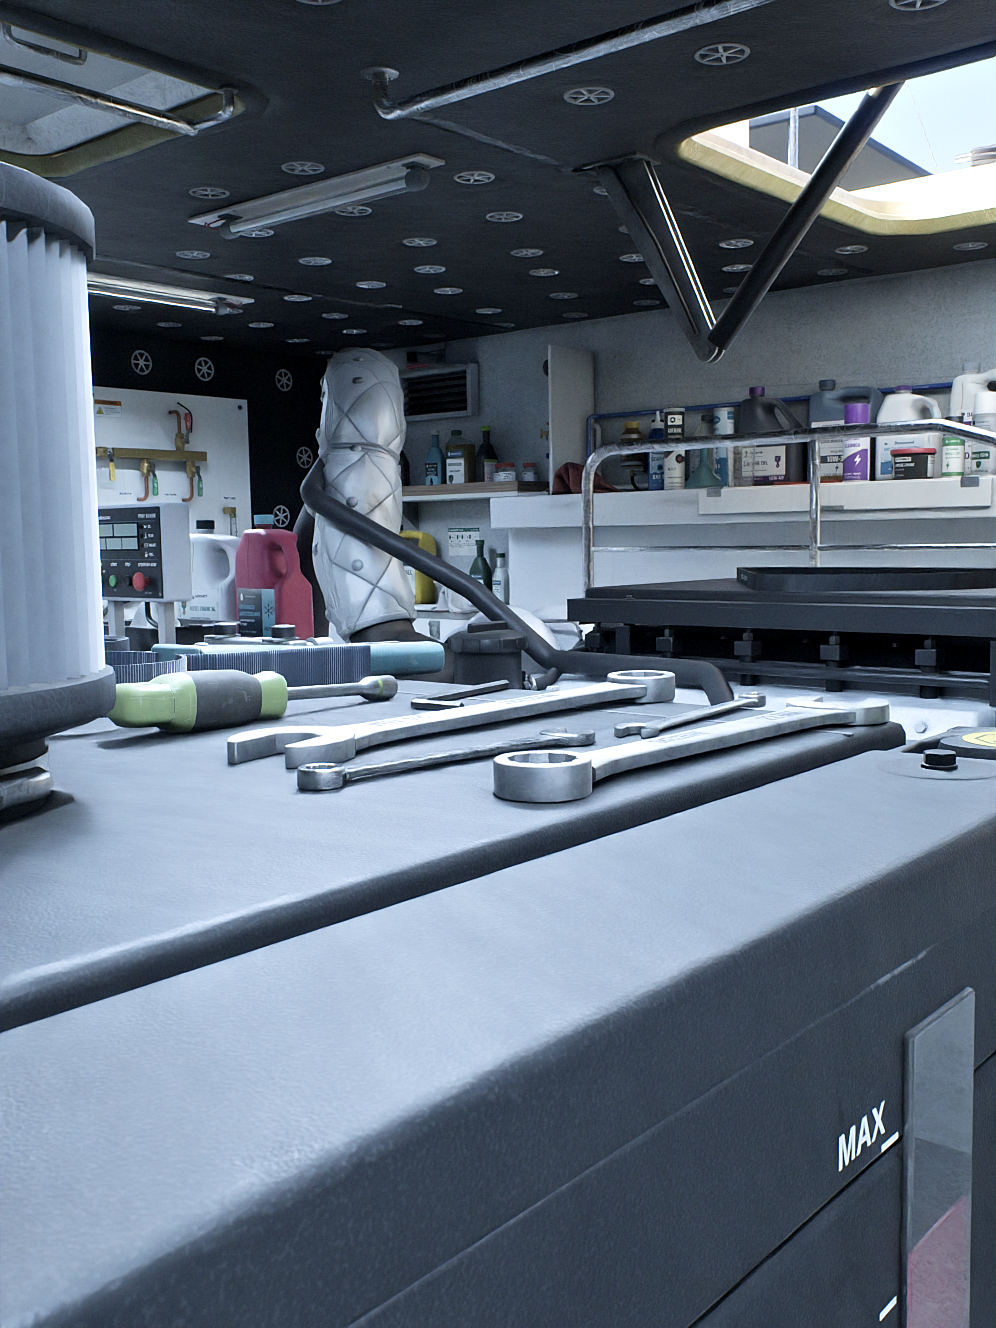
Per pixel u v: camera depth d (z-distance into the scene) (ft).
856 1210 1.159
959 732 2.078
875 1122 1.183
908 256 10.720
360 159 7.747
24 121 7.548
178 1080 0.752
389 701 2.343
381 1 5.485
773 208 9.085
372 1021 0.838
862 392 11.318
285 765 1.667
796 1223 1.067
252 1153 0.661
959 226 9.683
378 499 7.534
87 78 6.869
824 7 5.601
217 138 7.313
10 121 7.526
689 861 1.234
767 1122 1.019
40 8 5.522
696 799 1.540
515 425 14.406
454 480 14.597
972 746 1.852
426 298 12.232
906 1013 1.227
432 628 13.688
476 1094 0.747
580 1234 0.828
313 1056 0.783
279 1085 0.742
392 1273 0.694
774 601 6.521
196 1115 0.705
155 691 1.914
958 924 1.321
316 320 13.425
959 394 10.649
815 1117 1.085
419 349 15.250
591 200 8.819
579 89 6.621
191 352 14.699
